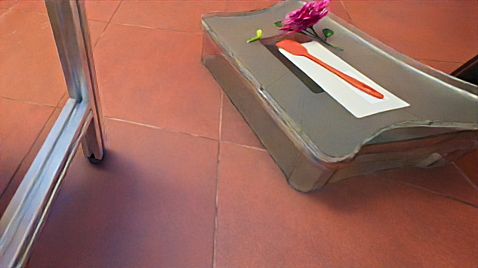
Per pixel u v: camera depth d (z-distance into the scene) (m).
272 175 0.661
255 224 0.586
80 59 0.487
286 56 0.742
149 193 0.636
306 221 0.590
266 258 0.545
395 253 0.567
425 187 0.653
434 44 1.003
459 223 0.615
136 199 0.627
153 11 1.222
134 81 0.901
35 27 1.149
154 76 0.915
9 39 1.091
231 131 0.752
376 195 0.633
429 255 0.574
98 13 1.221
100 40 1.072
